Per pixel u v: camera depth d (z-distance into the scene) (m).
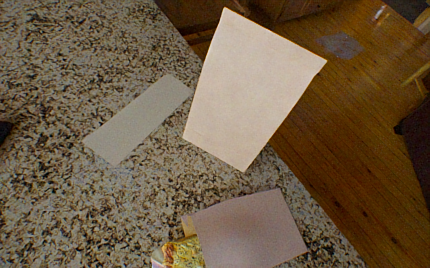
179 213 0.536
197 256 0.467
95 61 0.702
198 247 0.475
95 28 0.771
